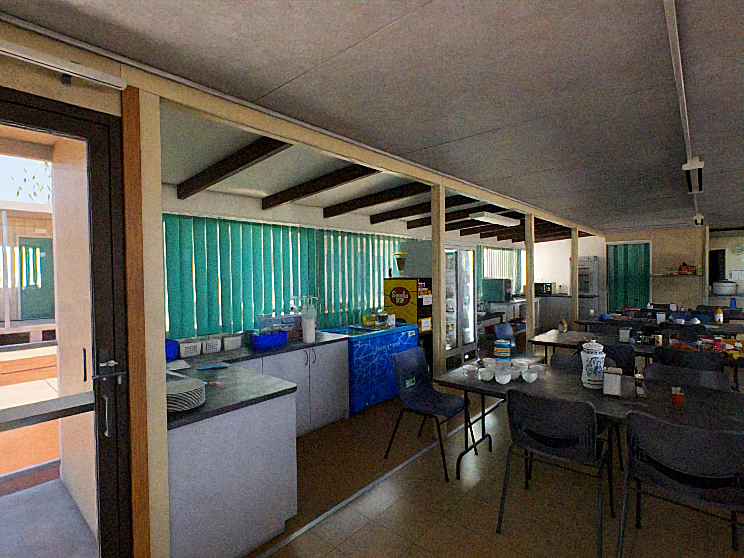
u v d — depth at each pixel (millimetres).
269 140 2360
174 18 1254
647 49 1468
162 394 1593
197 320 3334
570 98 1879
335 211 4413
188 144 2454
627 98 1885
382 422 3726
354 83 1702
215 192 3549
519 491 2533
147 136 1547
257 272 3797
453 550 2006
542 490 2541
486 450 3117
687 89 1800
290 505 2149
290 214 4193
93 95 1410
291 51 1449
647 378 2607
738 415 1894
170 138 2347
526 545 2035
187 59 1494
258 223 3802
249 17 1254
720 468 1579
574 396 2209
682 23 1315
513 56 1504
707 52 1494
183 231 3254
